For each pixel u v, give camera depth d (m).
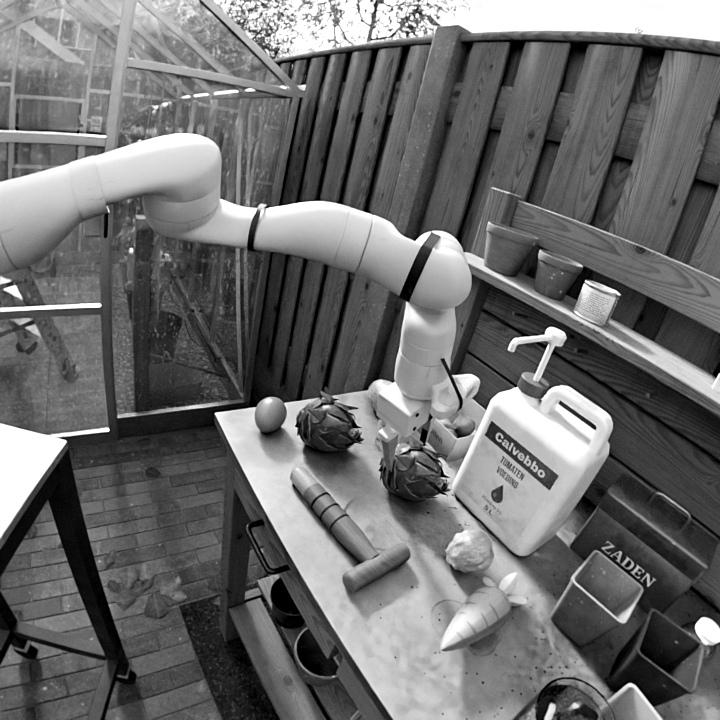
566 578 0.590
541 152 0.898
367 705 0.460
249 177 2.346
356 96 1.451
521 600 0.508
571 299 0.792
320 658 0.964
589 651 0.471
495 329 0.961
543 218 0.830
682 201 0.646
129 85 3.194
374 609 0.496
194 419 2.015
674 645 0.416
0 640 0.759
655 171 0.680
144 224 1.513
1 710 0.732
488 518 0.659
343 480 0.707
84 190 0.349
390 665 0.428
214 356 2.425
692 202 0.653
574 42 0.769
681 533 0.525
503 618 0.461
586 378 0.778
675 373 0.535
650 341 0.667
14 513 0.428
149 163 0.378
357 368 1.518
